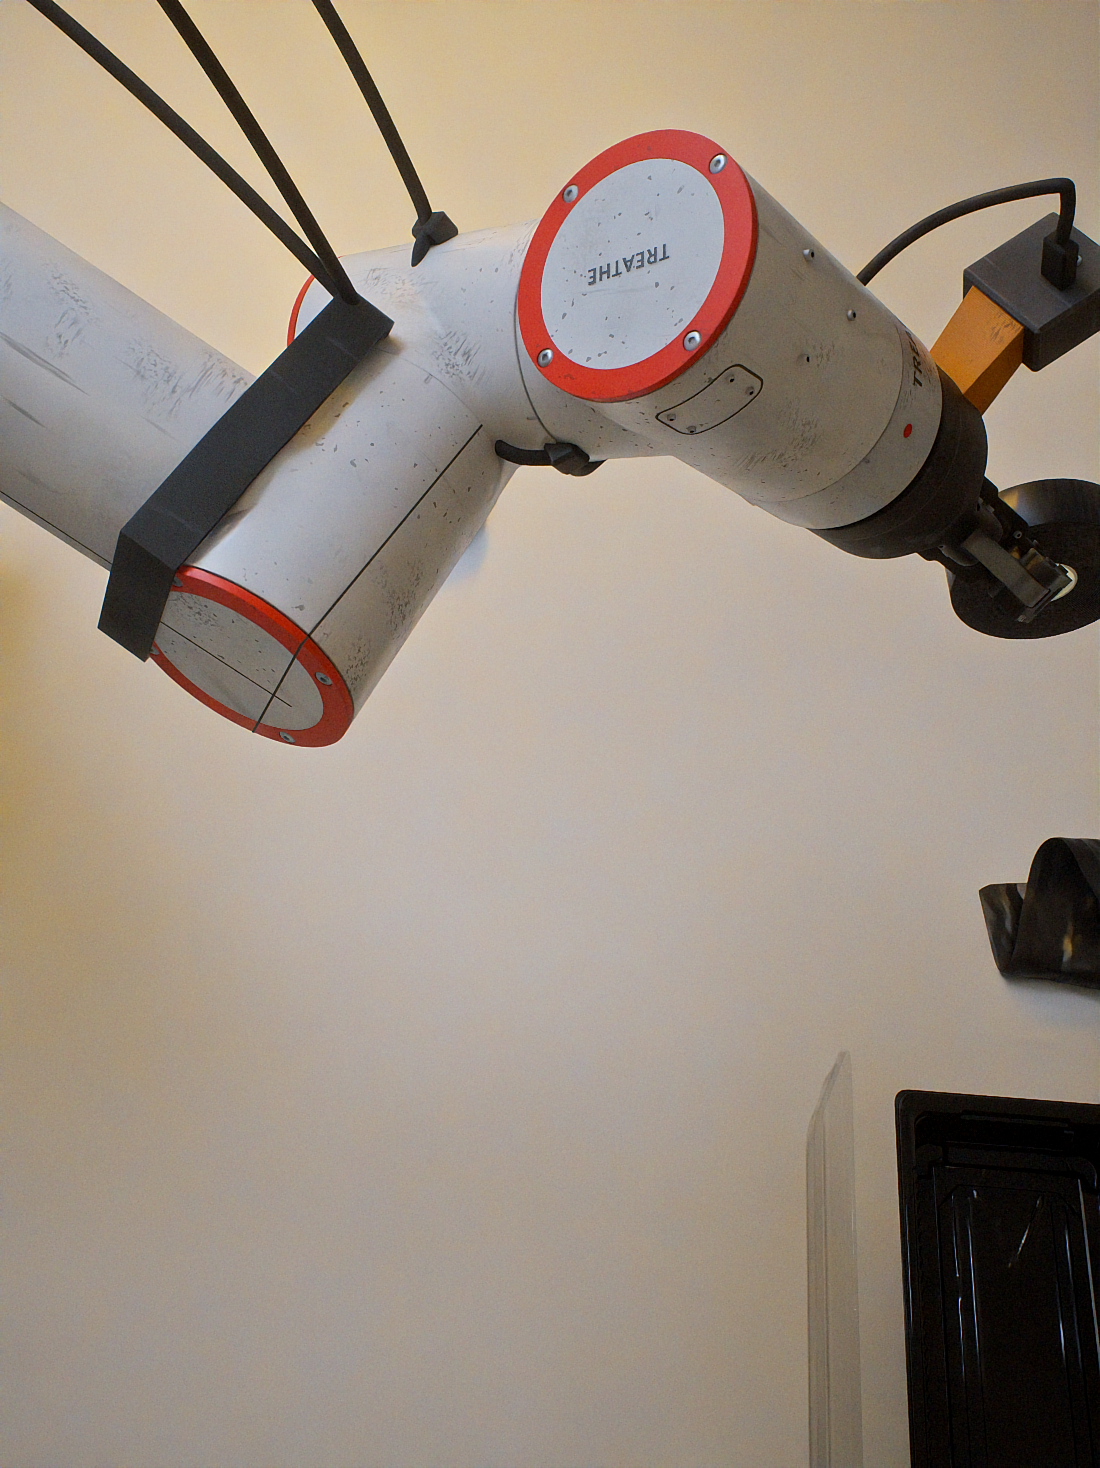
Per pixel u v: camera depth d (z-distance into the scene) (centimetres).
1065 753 89.6
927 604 96.1
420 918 84.2
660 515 100.8
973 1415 69.1
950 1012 80.6
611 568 98.2
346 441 42.9
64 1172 76.5
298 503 41.6
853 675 93.1
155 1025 80.9
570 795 88.6
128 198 120.6
